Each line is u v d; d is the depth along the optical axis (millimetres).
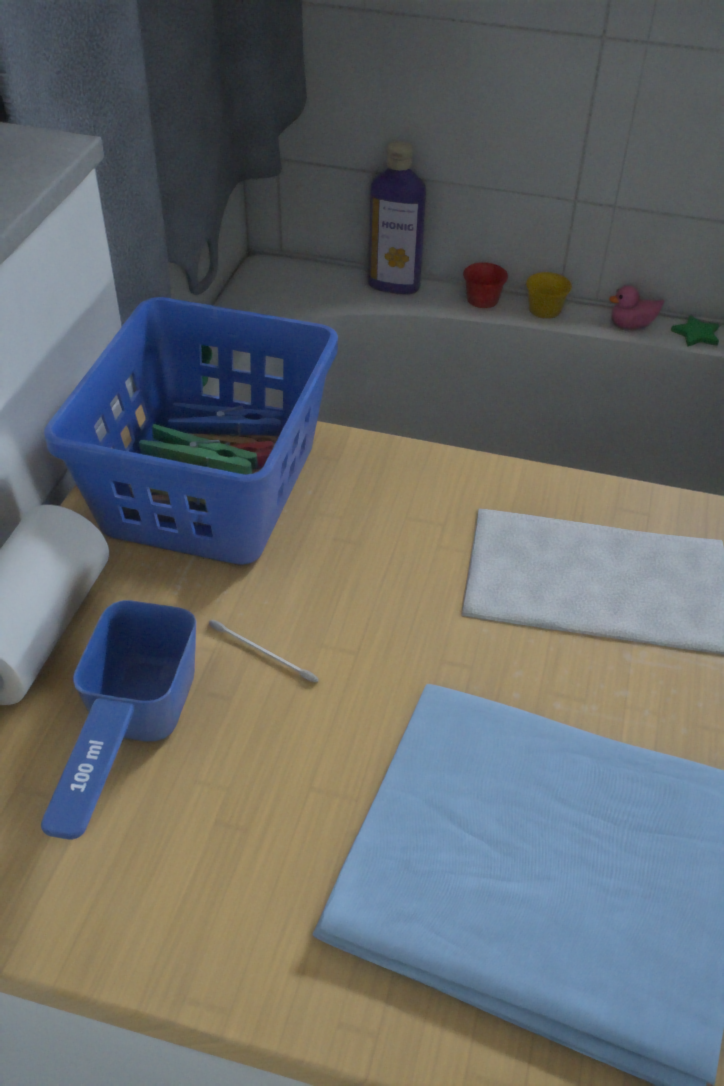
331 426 727
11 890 490
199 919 482
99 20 781
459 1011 455
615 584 626
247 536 608
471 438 1564
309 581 627
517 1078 437
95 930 477
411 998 458
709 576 632
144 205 898
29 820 515
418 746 539
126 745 545
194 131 998
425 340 1469
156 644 575
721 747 550
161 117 962
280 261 1530
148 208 907
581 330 1424
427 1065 440
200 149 1015
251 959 469
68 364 671
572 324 1431
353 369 1498
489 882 484
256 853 505
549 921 471
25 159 616
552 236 1418
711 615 610
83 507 668
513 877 487
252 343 680
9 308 592
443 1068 439
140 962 468
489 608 611
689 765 529
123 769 536
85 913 483
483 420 1541
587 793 520
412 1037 447
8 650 532
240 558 626
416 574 632
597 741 542
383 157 1406
